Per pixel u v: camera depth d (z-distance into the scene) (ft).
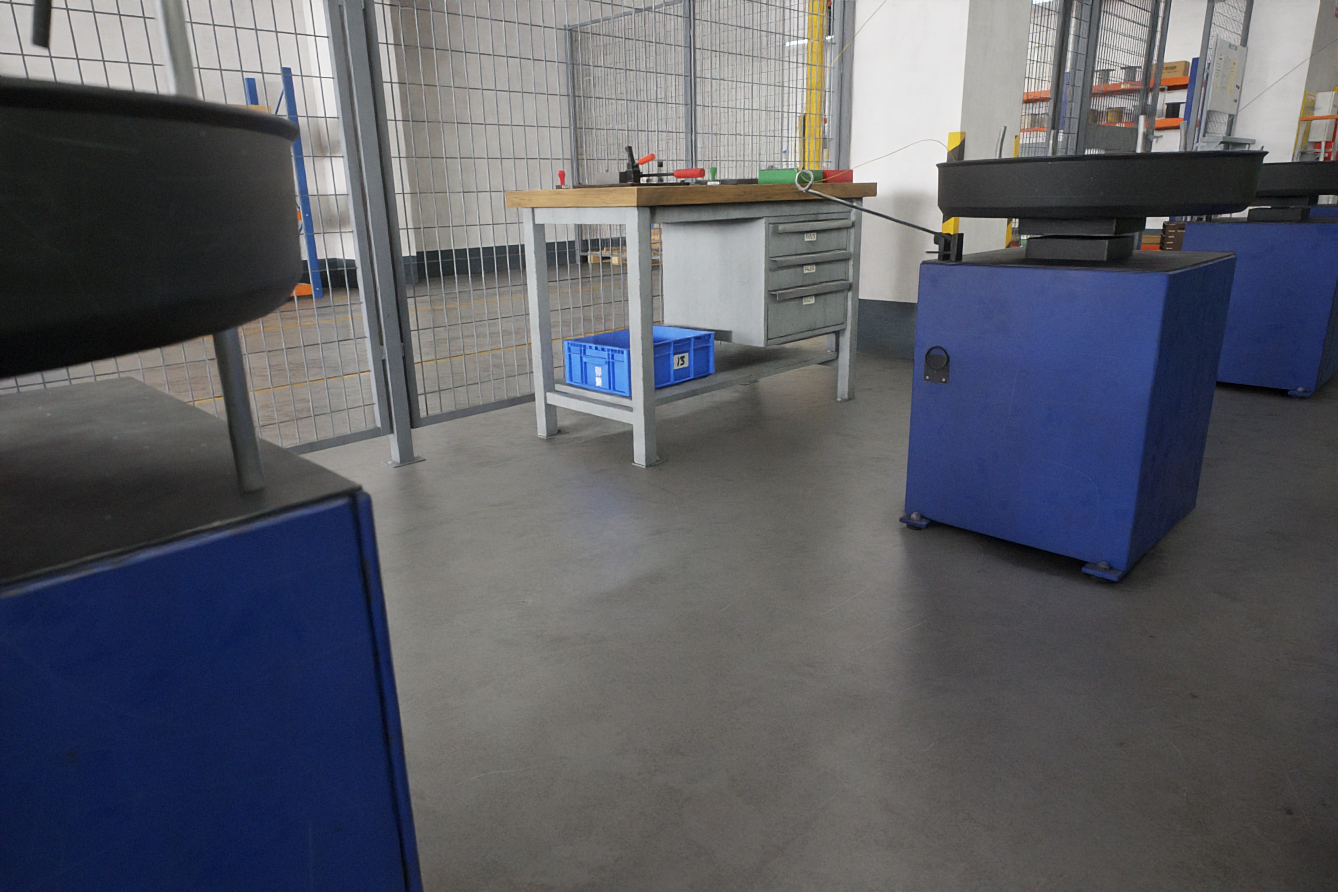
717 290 9.582
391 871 1.822
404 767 1.797
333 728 1.658
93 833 1.383
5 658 1.251
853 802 3.680
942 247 6.102
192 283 1.327
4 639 1.246
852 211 9.988
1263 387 10.741
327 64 24.054
